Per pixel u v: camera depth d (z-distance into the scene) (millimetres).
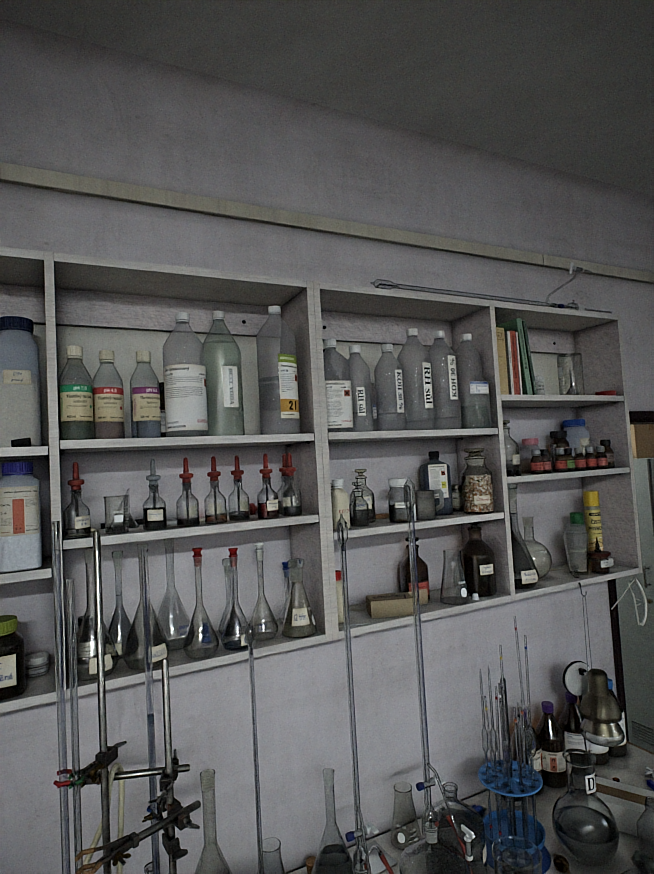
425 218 1812
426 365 1526
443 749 1691
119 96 1391
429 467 1618
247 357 1495
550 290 2054
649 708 3061
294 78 1445
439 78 1476
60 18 1216
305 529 1418
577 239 2143
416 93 1532
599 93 1575
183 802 1341
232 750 1403
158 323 1380
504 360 1671
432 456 1639
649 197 2250
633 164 1983
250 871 1401
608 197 2192
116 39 1283
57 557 920
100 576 894
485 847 1370
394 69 1432
